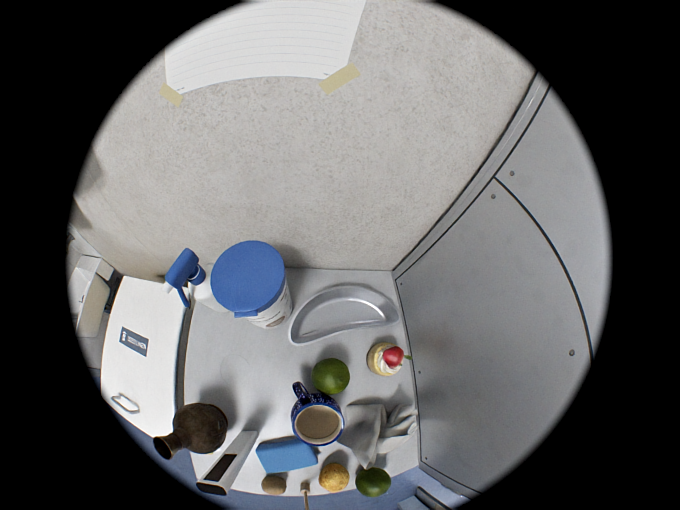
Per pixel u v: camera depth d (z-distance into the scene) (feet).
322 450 0.526
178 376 0.574
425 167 0.586
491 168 0.444
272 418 0.605
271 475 0.319
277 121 0.395
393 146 0.511
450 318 0.714
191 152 0.383
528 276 0.318
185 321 0.832
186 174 0.454
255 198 0.673
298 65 0.234
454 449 0.312
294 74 0.259
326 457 0.494
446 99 0.304
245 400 0.628
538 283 0.271
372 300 1.184
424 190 0.701
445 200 0.752
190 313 0.917
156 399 0.339
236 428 0.486
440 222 0.841
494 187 0.453
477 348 0.497
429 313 0.891
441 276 0.825
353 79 0.292
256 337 0.890
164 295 0.811
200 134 0.339
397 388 0.862
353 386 0.839
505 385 0.283
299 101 0.347
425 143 0.485
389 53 0.200
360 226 0.922
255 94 0.290
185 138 0.321
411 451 0.535
